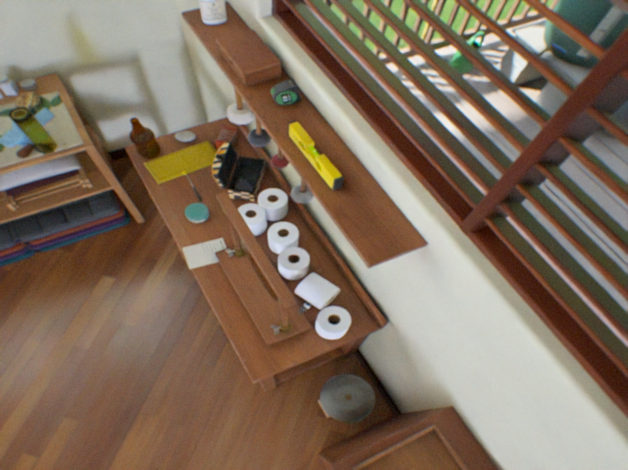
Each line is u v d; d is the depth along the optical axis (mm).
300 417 2245
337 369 2360
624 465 849
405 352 1677
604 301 798
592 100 603
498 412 1222
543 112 744
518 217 861
